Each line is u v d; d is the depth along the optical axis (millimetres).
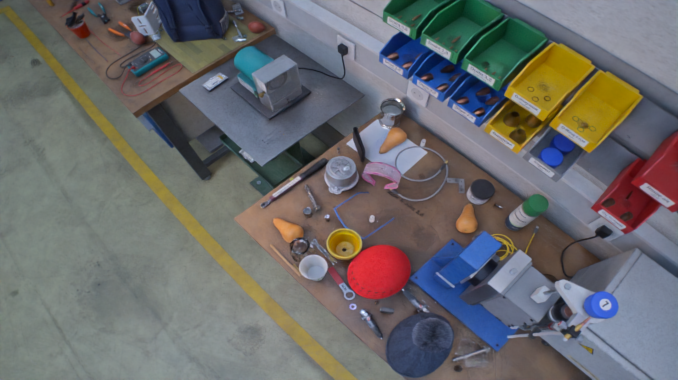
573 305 738
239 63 1391
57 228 2259
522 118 1000
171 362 1914
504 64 880
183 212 2306
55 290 2081
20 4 3303
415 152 1448
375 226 1319
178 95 1807
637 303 879
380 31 1282
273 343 1966
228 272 2140
